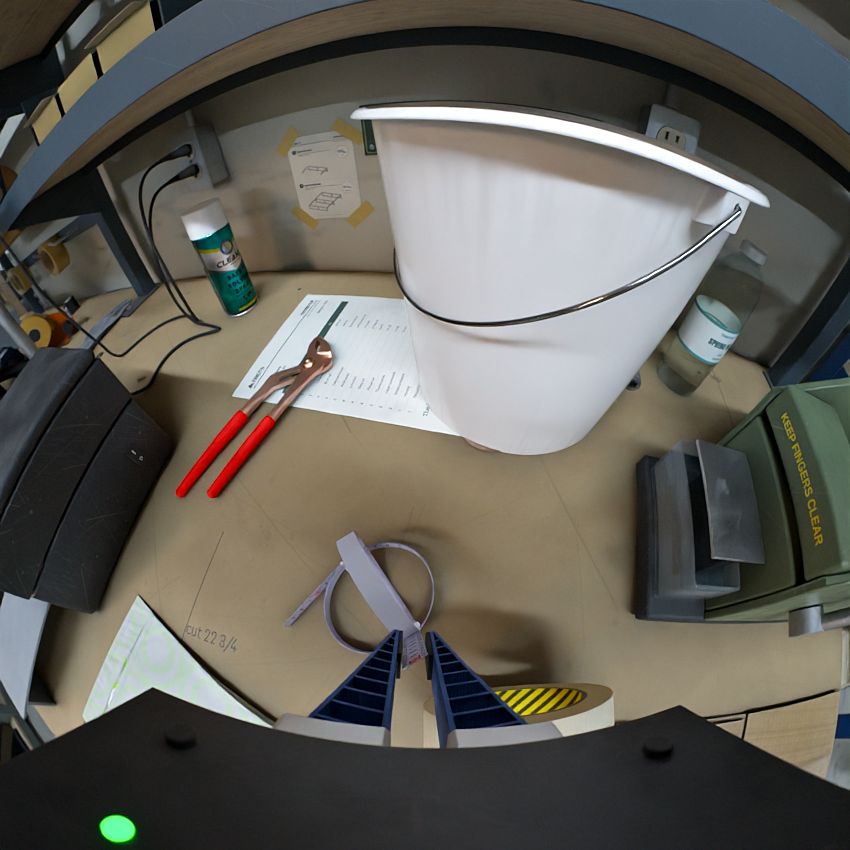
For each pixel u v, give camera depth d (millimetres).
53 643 187
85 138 104
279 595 244
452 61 211
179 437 334
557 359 186
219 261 372
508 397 232
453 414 295
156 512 283
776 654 169
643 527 242
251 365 390
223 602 238
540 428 259
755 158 167
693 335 280
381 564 258
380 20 121
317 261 511
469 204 125
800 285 252
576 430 272
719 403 336
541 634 222
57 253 410
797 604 114
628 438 312
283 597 243
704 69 87
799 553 116
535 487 289
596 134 69
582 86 199
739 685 165
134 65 66
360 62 221
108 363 438
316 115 289
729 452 185
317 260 509
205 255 356
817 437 115
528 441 280
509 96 236
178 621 225
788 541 123
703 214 87
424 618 234
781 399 147
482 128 90
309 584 249
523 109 206
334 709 73
